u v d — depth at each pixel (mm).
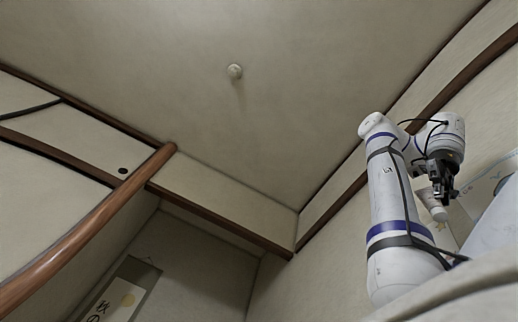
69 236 1478
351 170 1874
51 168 1827
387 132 838
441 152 761
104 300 2100
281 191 2402
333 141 2029
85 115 2293
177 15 1777
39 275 1322
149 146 2355
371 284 486
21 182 1696
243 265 2835
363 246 1303
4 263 1415
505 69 1072
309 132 2029
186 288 2426
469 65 1221
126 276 2278
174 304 2292
